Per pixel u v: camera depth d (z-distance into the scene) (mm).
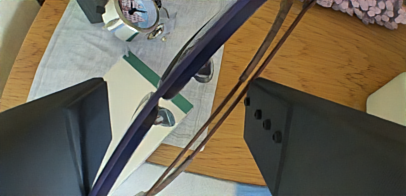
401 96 163
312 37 264
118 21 210
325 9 279
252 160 222
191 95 242
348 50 259
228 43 262
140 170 219
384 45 262
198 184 214
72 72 252
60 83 250
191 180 216
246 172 219
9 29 322
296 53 258
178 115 228
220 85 247
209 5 279
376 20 254
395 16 240
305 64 253
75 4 288
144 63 246
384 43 263
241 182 216
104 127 64
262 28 268
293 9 278
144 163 222
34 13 377
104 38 266
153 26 237
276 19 78
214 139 229
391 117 174
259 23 271
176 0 283
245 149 226
